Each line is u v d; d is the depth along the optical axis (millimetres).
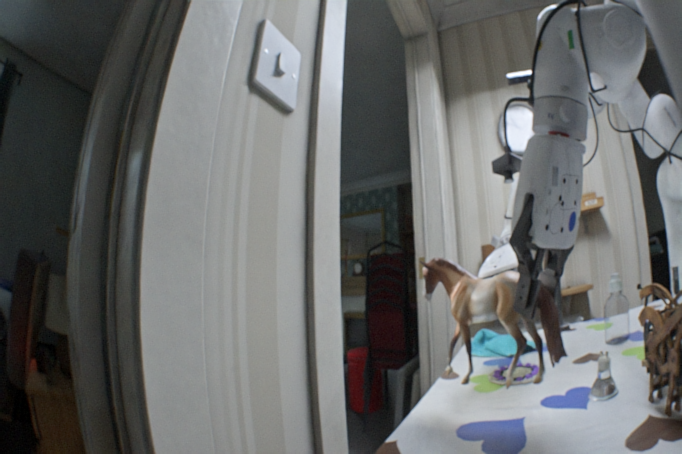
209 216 248
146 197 171
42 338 837
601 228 1317
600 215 1332
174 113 202
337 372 399
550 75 294
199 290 212
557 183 286
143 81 224
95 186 193
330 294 415
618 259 1245
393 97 2857
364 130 3428
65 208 1403
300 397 331
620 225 1271
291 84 386
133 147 197
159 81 195
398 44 2192
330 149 462
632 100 529
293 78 391
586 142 1429
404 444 299
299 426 316
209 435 183
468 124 1735
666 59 55
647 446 148
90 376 143
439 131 1417
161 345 163
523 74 960
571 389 351
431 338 1194
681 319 173
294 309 354
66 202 1421
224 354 237
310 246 396
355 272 4587
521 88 1642
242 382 251
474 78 1775
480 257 1564
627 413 220
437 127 1386
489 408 370
